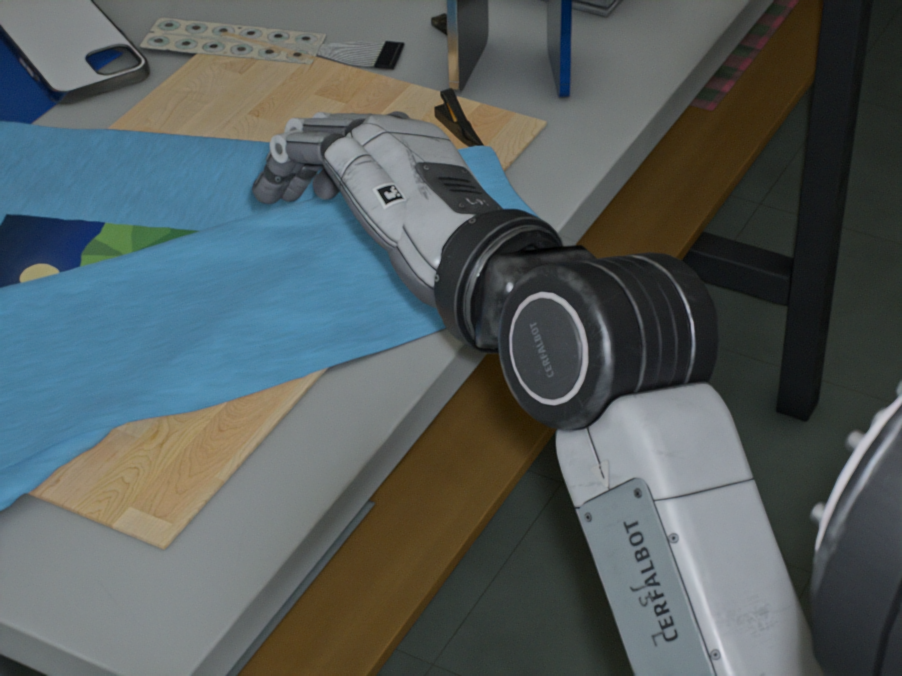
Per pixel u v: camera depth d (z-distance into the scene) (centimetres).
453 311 84.1
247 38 137.4
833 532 44.7
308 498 101.7
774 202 256.0
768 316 237.7
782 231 251.0
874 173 260.5
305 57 135.2
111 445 104.9
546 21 138.7
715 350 80.7
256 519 100.6
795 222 252.4
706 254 215.2
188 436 105.3
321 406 107.3
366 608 173.2
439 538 179.7
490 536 209.9
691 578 75.4
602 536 78.6
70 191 123.0
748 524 77.8
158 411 105.4
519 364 80.2
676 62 134.0
